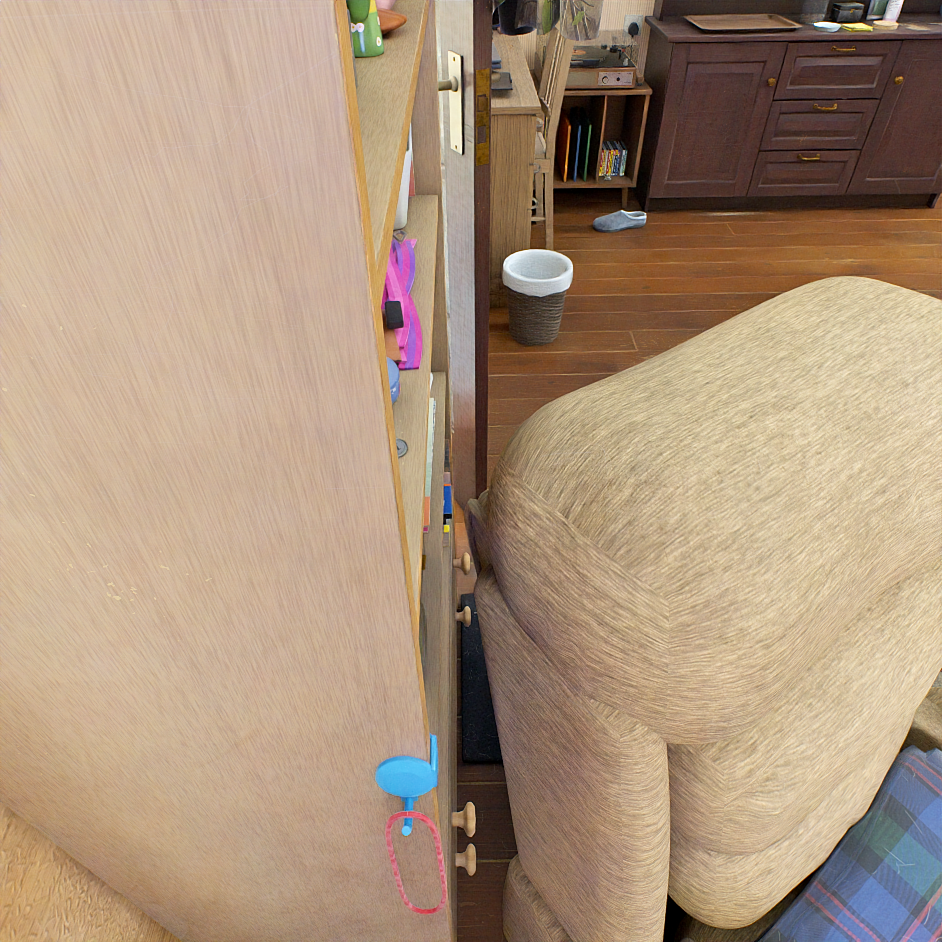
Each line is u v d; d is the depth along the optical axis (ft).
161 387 0.724
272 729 1.283
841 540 1.645
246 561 0.931
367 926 2.321
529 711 1.956
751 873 2.159
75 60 0.511
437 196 3.089
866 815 2.529
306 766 1.402
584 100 11.220
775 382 1.784
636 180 10.877
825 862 2.437
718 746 1.853
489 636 1.987
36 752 1.333
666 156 10.473
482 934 3.778
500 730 2.260
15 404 0.736
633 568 1.481
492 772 4.439
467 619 4.560
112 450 0.785
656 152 10.429
